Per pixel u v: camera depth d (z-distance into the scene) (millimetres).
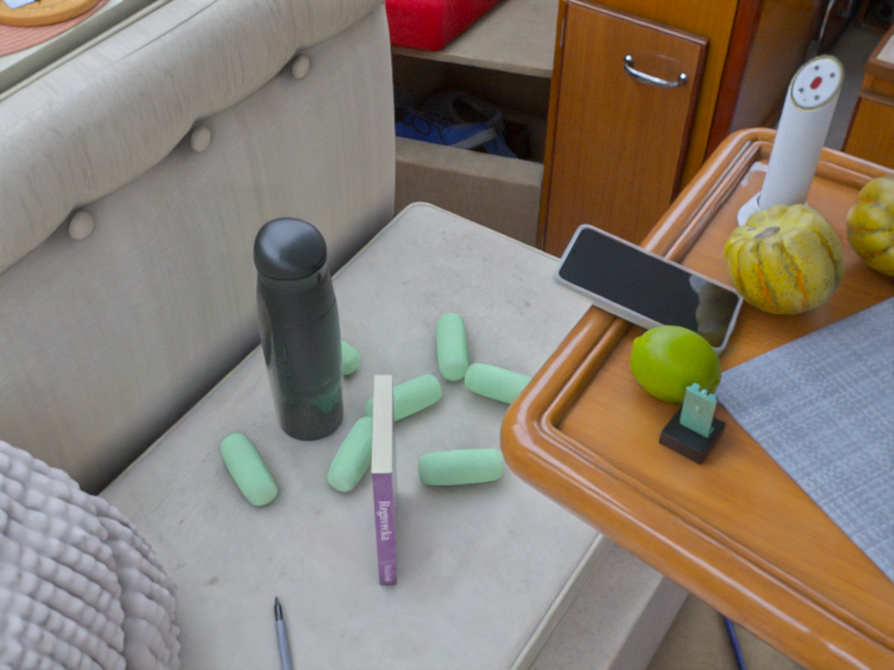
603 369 902
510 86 2661
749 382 890
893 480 823
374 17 1272
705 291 943
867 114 1787
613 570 1210
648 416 867
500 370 1192
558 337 1280
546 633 1049
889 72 1739
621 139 1944
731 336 929
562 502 823
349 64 1250
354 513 1102
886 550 780
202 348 1216
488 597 1040
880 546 782
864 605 752
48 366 1010
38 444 1039
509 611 1032
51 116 916
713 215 1038
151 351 1137
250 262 1223
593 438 851
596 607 1178
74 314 1018
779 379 893
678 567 772
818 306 918
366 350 1261
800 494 816
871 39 2323
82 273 1018
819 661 724
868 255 953
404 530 1089
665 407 874
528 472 832
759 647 1495
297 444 1164
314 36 1174
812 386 888
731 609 756
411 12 1974
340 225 1366
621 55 1837
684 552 768
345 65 1245
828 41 2268
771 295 904
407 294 1328
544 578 1058
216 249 1159
